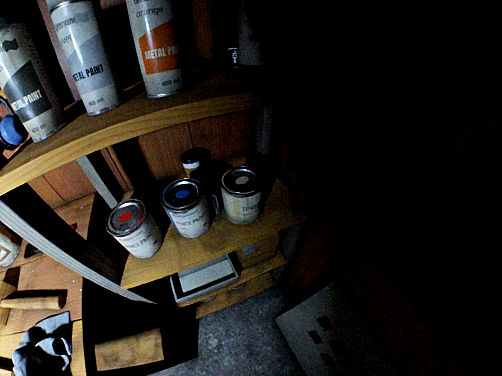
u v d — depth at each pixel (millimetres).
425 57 155
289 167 644
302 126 498
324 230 559
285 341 897
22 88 110
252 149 732
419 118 205
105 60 160
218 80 260
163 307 580
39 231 176
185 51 386
